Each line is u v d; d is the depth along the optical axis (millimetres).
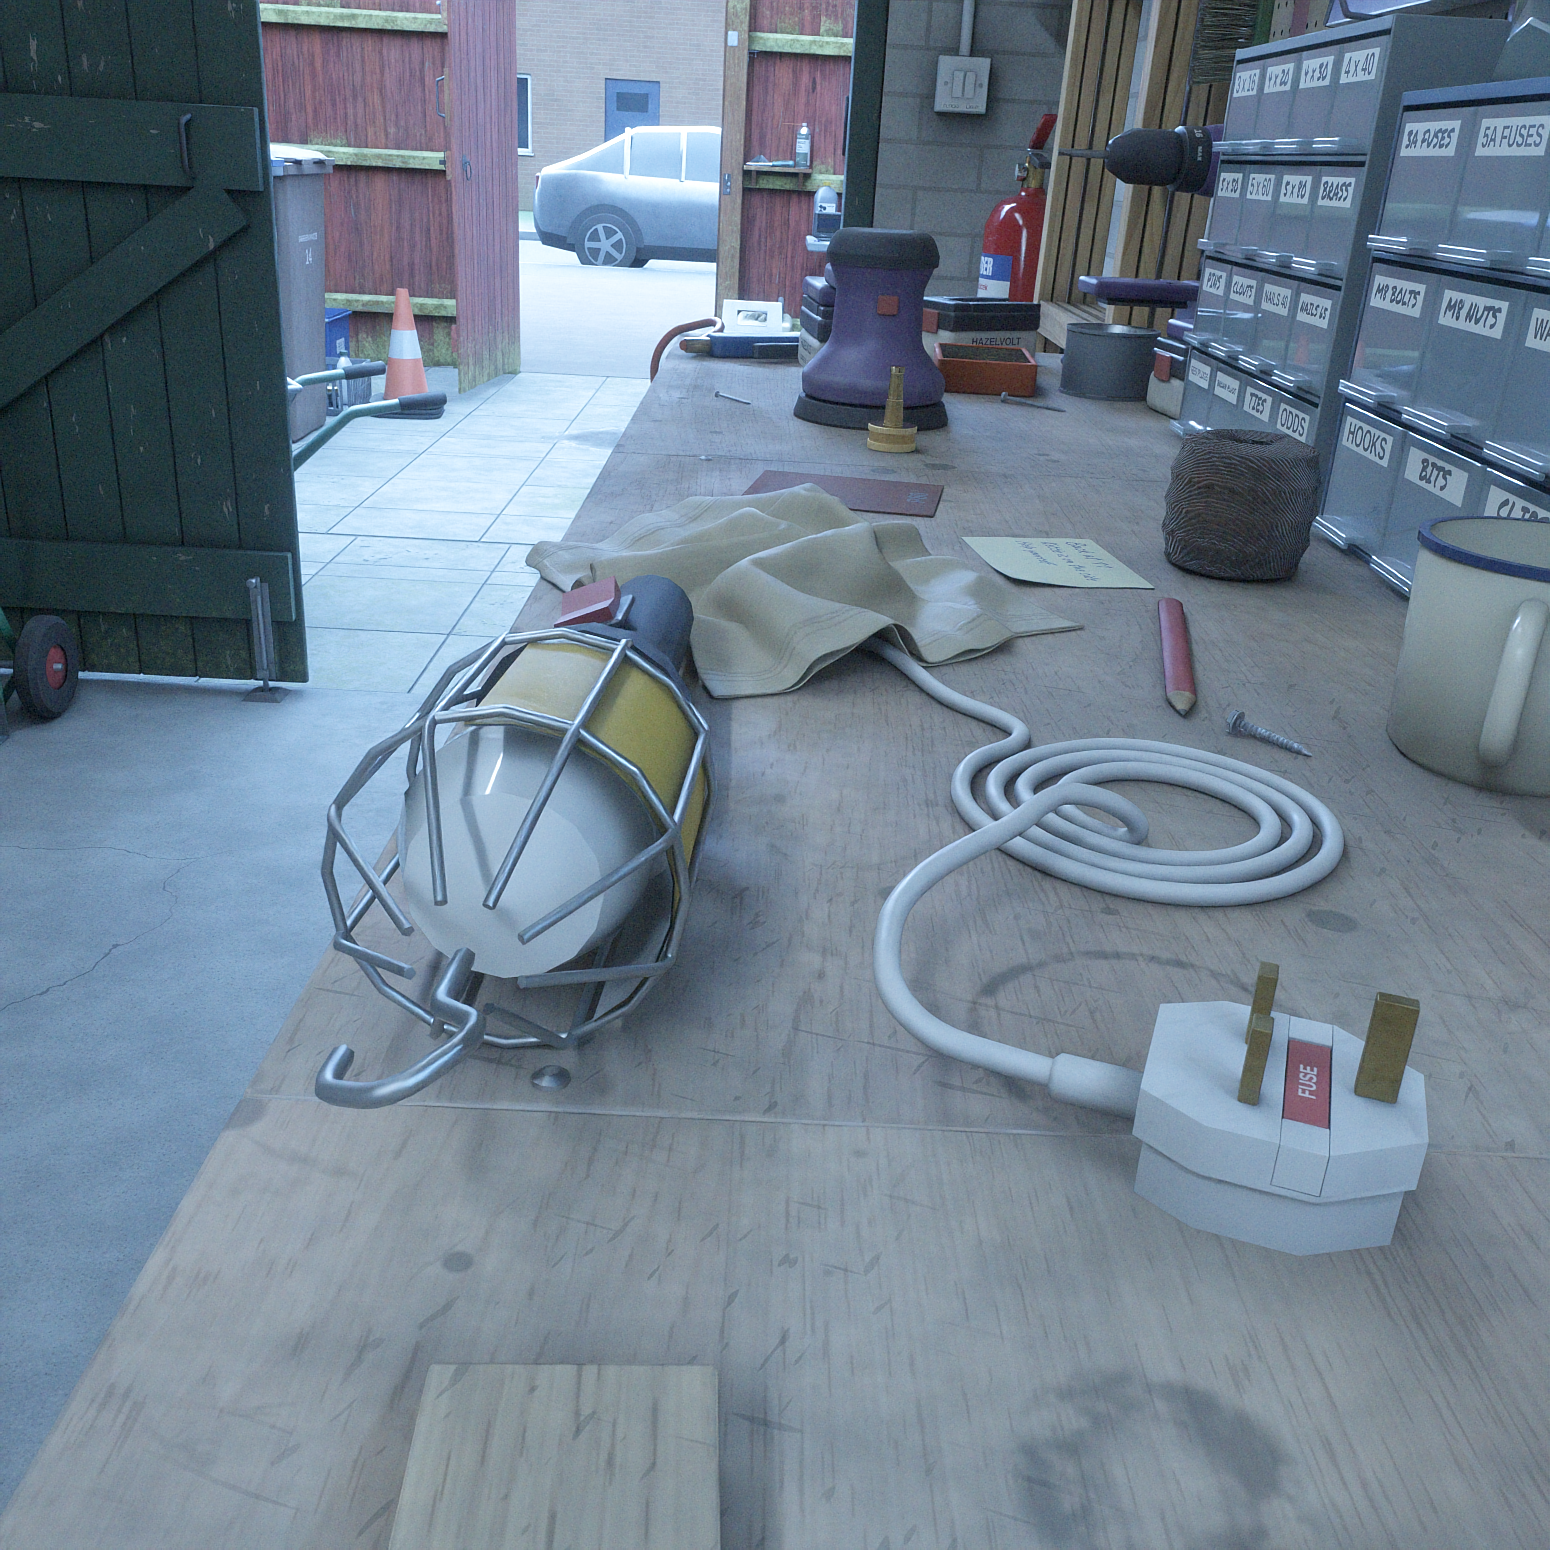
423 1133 305
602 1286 267
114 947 2104
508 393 6892
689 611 539
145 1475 225
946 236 2670
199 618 3037
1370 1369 258
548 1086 321
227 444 2899
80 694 3016
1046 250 2174
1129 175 1189
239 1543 215
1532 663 460
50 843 2393
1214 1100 286
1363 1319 270
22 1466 1290
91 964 2059
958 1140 313
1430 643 513
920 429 1138
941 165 2624
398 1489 225
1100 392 1346
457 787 316
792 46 6924
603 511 833
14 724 2850
